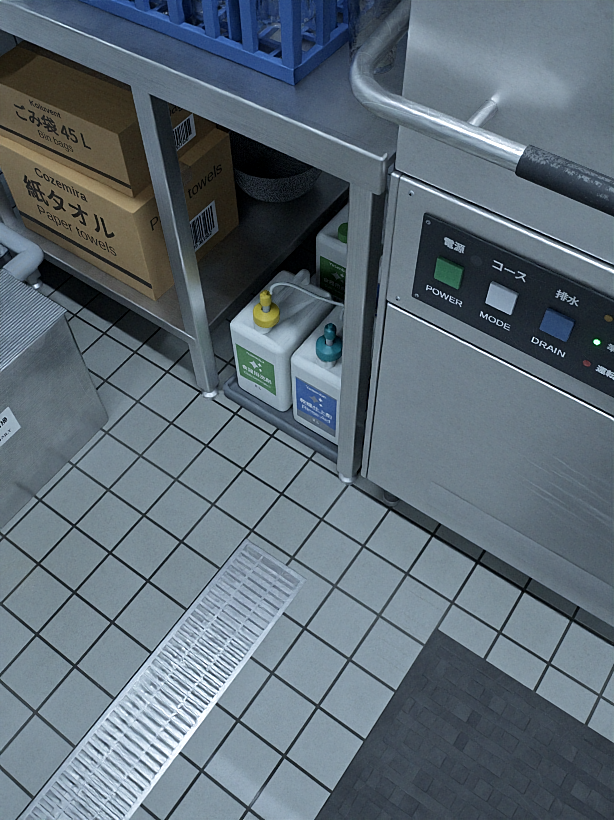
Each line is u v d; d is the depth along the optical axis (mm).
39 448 1492
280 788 1245
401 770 1254
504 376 978
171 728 1302
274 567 1489
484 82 701
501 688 1324
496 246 826
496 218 805
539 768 1250
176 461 1600
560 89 660
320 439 1602
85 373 1500
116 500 1551
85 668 1361
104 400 1691
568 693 1322
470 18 663
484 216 810
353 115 880
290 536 1500
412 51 723
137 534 1508
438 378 1068
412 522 1513
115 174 1361
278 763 1267
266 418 1635
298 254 1935
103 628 1402
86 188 1403
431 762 1260
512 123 714
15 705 1325
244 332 1486
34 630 1401
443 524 1377
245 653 1461
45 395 1428
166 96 966
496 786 1236
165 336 1791
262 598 1432
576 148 691
